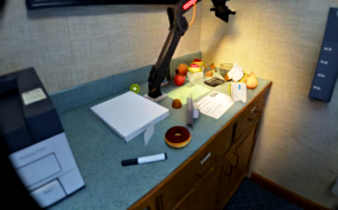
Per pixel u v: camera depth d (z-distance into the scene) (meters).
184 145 0.564
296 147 1.102
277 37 1.016
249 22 1.104
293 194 1.182
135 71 0.978
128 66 0.961
